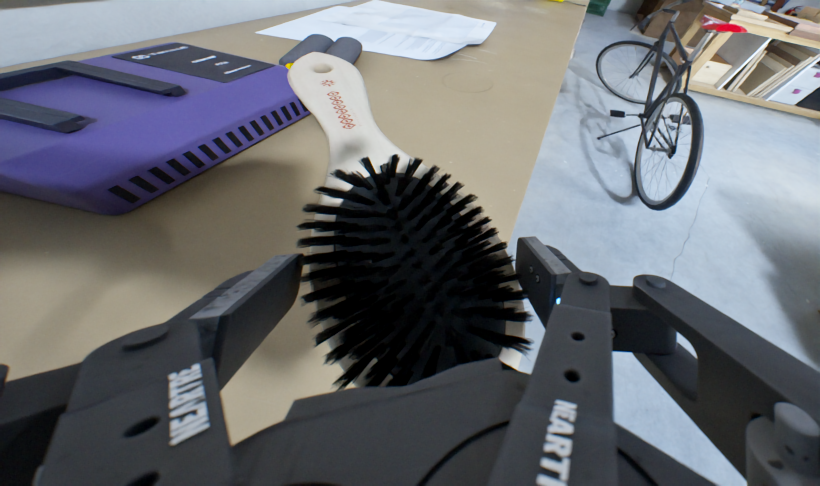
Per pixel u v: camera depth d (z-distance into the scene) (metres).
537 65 0.501
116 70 0.202
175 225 0.172
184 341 0.051
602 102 2.164
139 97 0.185
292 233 0.181
